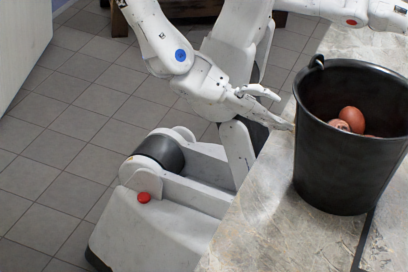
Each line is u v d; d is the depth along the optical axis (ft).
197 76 4.995
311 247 4.771
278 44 11.758
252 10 5.282
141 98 10.037
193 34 11.731
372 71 5.166
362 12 5.762
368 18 5.823
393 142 4.493
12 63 9.331
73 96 9.899
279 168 5.430
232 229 4.832
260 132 6.105
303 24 12.450
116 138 9.223
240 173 6.192
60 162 8.712
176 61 4.853
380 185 4.875
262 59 5.898
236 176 6.232
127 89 10.186
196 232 6.251
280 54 11.491
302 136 4.821
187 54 4.902
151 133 6.983
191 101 5.828
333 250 4.770
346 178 4.755
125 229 6.608
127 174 6.660
